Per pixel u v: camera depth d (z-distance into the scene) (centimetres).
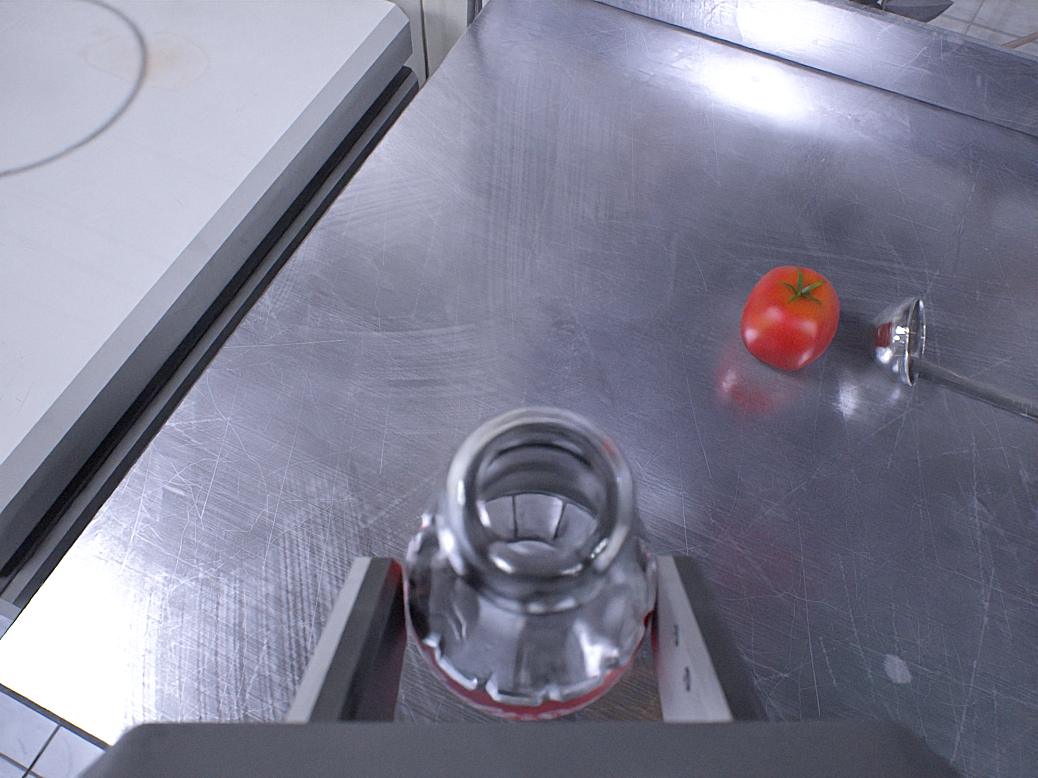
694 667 12.4
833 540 47.1
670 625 14.3
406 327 53.9
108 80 65.2
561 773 8.9
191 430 49.7
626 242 57.9
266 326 53.6
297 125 63.4
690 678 12.5
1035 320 55.4
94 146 61.5
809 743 9.3
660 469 49.2
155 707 41.7
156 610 44.2
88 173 60.1
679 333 54.1
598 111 64.6
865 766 9.0
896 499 48.5
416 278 55.9
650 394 51.7
